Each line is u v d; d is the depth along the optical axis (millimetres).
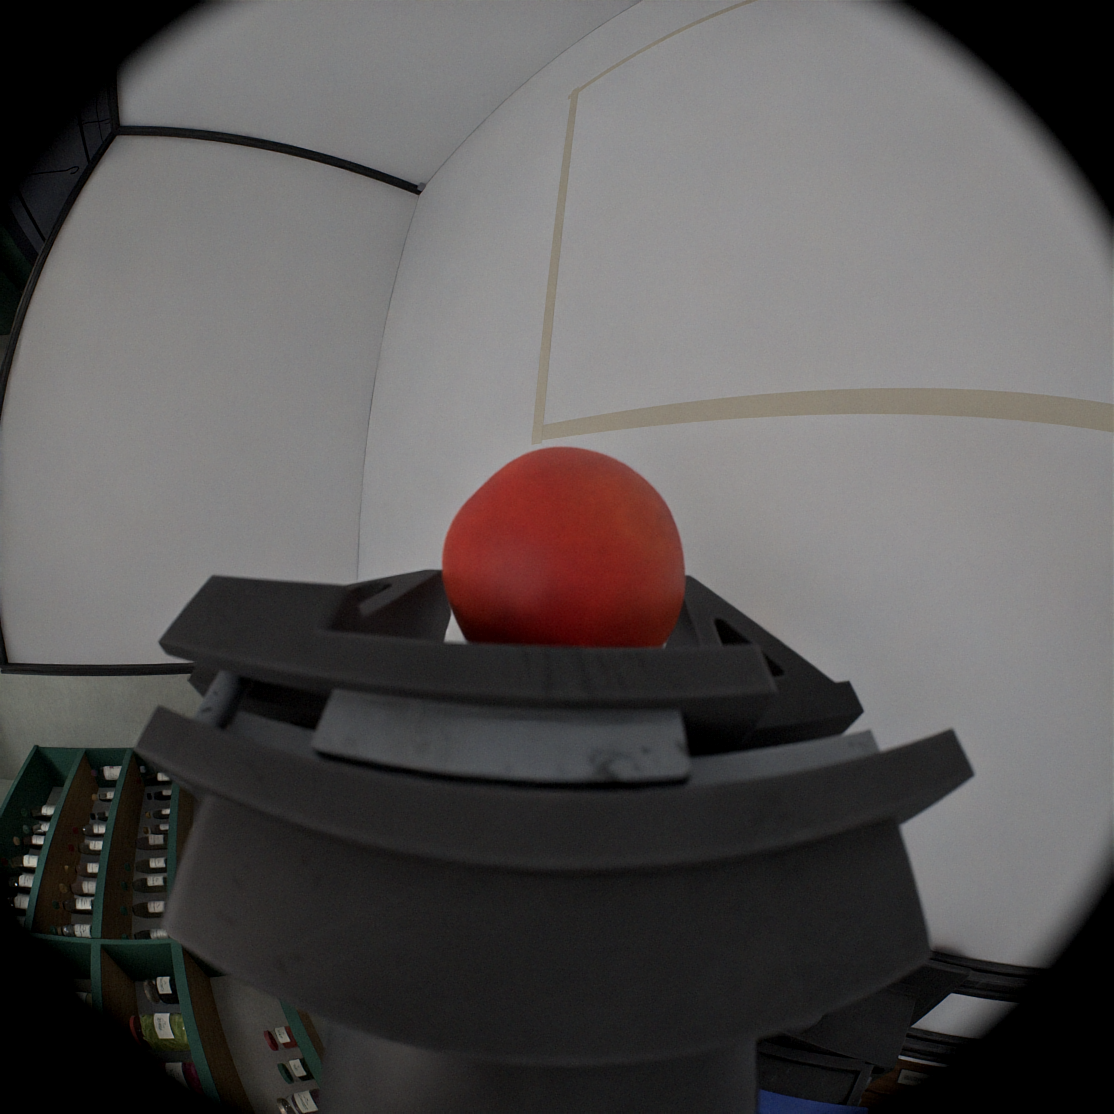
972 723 118
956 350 123
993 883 74
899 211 124
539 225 386
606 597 66
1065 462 81
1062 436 81
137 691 1121
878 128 108
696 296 247
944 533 140
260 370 652
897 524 160
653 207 266
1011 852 74
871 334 160
